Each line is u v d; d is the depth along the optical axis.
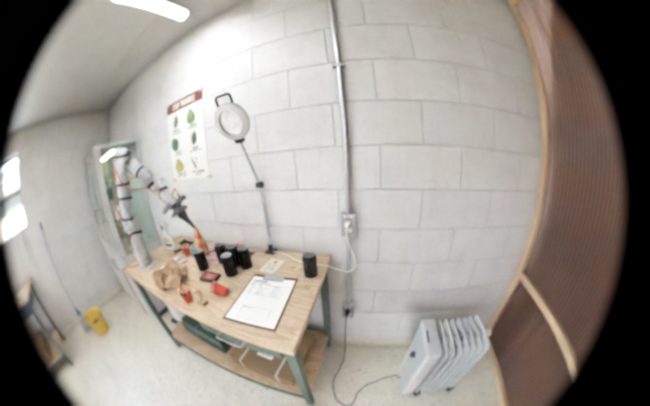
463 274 0.863
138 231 0.859
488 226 0.753
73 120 0.831
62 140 0.729
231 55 0.841
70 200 0.955
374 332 1.153
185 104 1.009
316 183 0.944
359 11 0.617
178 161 1.157
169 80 0.993
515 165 0.619
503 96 0.541
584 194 0.233
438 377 0.611
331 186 0.928
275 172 0.984
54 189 0.694
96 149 0.825
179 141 1.105
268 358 0.914
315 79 0.792
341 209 0.949
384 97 0.741
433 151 0.750
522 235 0.685
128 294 1.574
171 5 0.469
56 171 0.706
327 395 0.832
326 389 0.879
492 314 0.865
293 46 0.758
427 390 0.657
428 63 0.628
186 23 0.726
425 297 0.969
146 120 1.165
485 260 0.801
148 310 1.295
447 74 0.617
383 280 1.006
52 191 0.663
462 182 0.746
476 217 0.765
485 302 0.862
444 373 0.572
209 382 0.850
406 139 0.771
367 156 0.842
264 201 1.053
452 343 0.571
